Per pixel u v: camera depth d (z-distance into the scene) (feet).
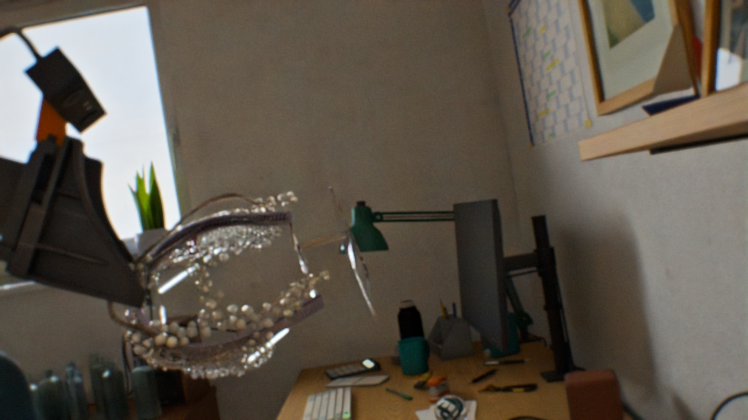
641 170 4.167
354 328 8.227
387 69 8.196
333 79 8.205
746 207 3.011
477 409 5.481
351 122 8.207
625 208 4.554
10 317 8.280
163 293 8.253
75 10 8.840
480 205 5.492
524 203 7.756
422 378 6.420
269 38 8.210
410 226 8.208
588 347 6.033
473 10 8.177
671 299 4.023
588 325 5.922
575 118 5.307
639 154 4.156
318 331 8.233
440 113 8.192
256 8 8.209
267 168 8.224
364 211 6.899
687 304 3.807
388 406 5.982
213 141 8.229
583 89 5.003
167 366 1.533
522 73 6.783
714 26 2.161
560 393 5.525
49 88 1.567
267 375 8.245
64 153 1.582
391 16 8.190
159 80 8.833
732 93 1.430
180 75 8.228
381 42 8.194
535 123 6.604
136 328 1.618
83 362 8.273
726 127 1.541
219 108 8.225
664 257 4.030
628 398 5.125
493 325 5.339
